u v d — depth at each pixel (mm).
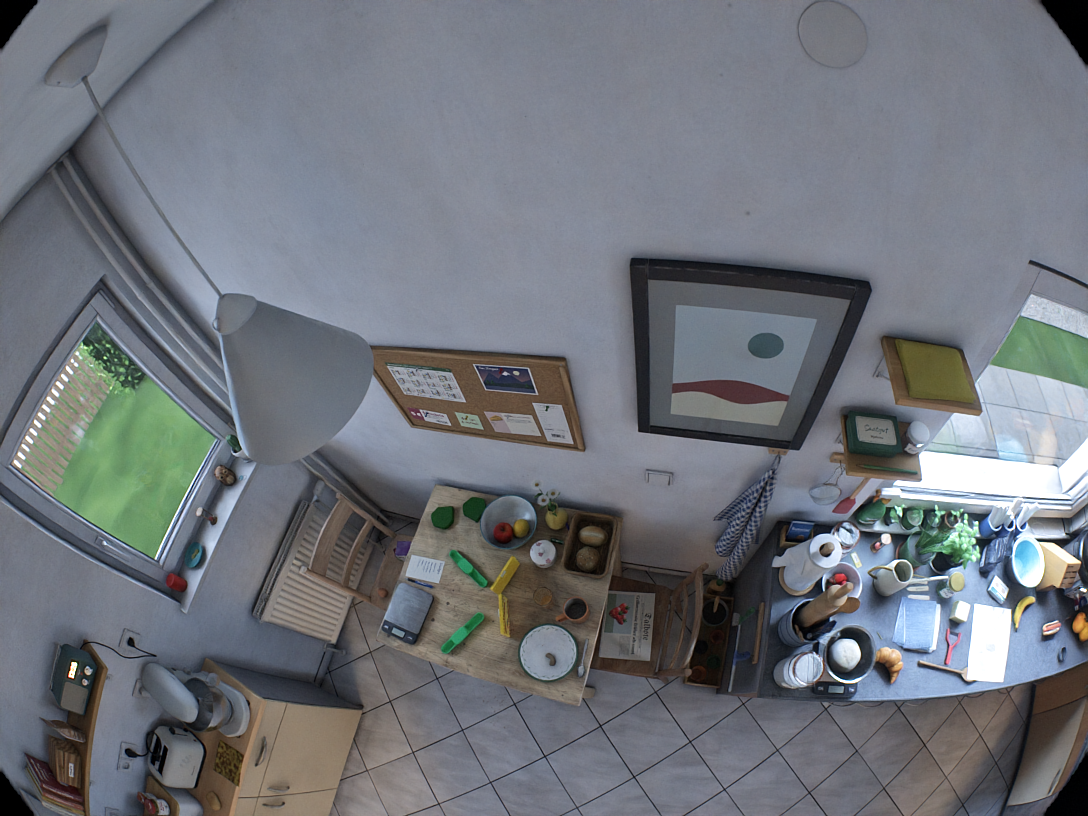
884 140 428
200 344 1366
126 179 809
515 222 747
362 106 604
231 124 655
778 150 508
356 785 1753
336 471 2251
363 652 2214
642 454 1278
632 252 736
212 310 1261
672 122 528
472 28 473
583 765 1708
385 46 510
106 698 906
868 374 777
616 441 1257
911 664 989
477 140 627
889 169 457
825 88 410
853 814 1205
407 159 681
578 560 1535
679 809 1486
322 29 487
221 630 1520
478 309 960
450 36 487
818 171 509
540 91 538
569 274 815
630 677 1924
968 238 469
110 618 1015
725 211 617
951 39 258
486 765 1773
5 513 657
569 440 1298
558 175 650
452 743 1861
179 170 770
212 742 1182
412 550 1732
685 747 1666
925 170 429
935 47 283
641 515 1647
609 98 524
